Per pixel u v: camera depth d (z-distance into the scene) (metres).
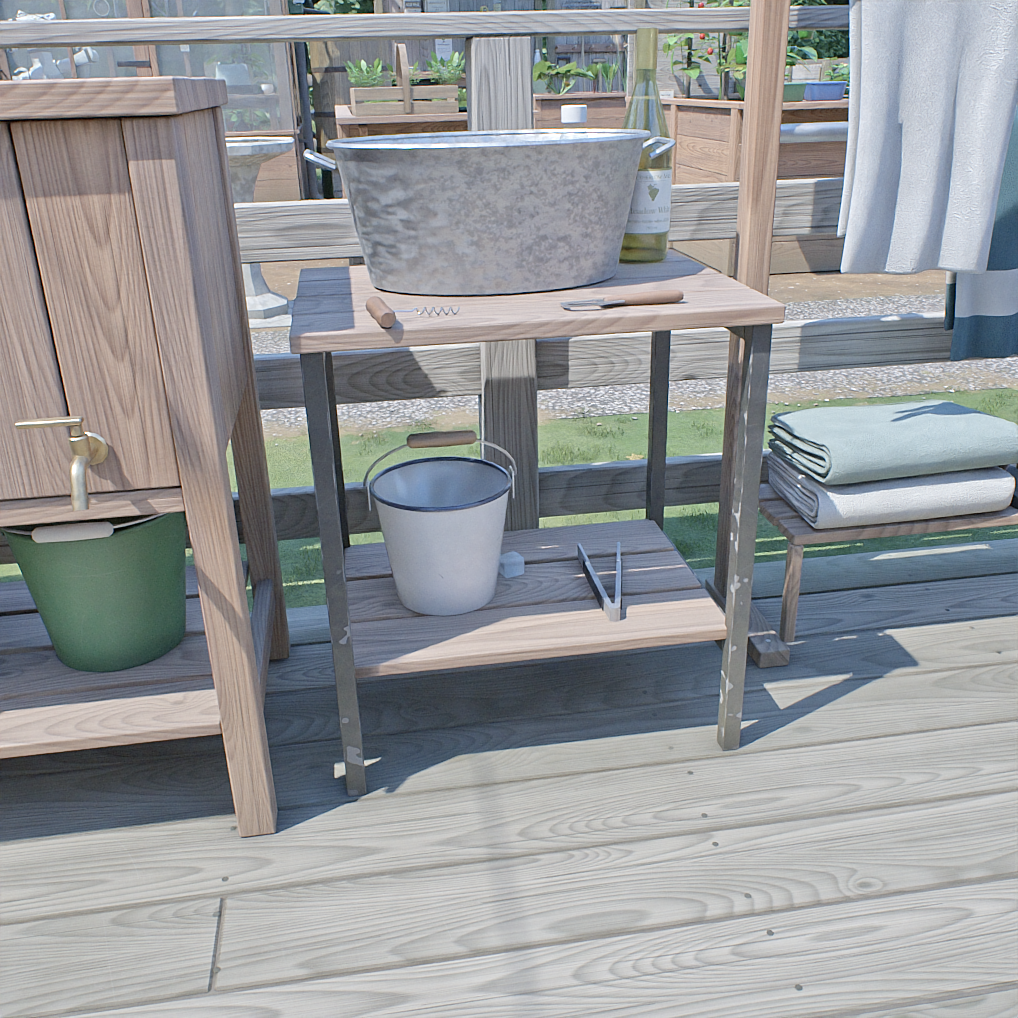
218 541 1.102
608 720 1.471
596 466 1.746
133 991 1.052
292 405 1.611
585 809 1.295
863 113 1.297
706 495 1.791
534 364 1.617
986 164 1.343
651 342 1.565
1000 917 1.114
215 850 1.243
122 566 1.242
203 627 1.413
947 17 1.272
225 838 1.262
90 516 1.081
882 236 1.386
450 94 3.901
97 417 1.037
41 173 0.941
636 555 1.544
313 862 1.219
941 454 1.498
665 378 1.570
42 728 1.200
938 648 1.630
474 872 1.197
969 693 1.511
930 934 1.094
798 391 2.951
